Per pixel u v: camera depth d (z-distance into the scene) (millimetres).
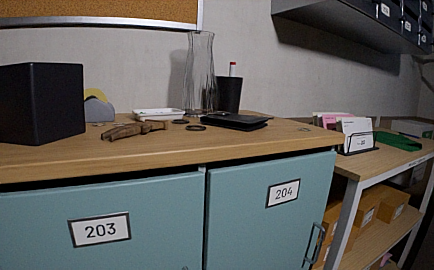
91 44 537
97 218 280
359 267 677
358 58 1011
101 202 280
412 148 747
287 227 455
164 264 344
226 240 388
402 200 946
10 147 279
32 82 270
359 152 655
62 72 316
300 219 468
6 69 267
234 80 598
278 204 420
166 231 332
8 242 234
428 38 834
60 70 312
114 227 292
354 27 739
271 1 726
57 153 268
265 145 368
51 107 306
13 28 441
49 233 257
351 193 512
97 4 505
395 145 782
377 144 789
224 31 685
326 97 957
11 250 237
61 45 505
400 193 1019
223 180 353
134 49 588
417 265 940
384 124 1272
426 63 1414
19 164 224
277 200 415
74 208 265
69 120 343
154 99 646
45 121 299
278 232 445
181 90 674
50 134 310
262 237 427
